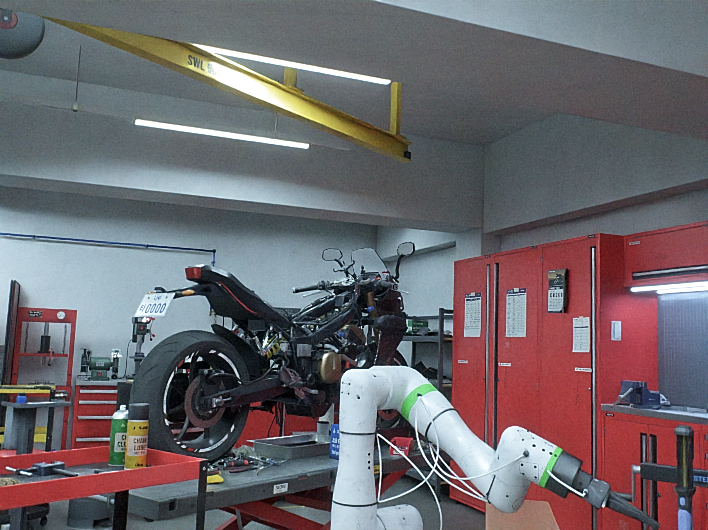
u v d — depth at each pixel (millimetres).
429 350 7445
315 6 2298
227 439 3239
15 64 4842
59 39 4407
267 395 3354
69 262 7225
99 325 7272
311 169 5732
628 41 2626
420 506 5698
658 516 3842
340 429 1943
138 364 7097
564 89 2942
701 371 4199
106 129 5169
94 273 7303
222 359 3258
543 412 4829
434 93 5104
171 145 5333
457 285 6049
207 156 5427
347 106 5449
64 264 7205
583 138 5107
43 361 6785
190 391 3078
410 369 2074
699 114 3184
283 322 3535
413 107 5417
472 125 5800
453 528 5036
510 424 5174
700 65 2752
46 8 2381
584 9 2563
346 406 1928
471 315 5797
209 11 2360
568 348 4638
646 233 4333
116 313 7344
